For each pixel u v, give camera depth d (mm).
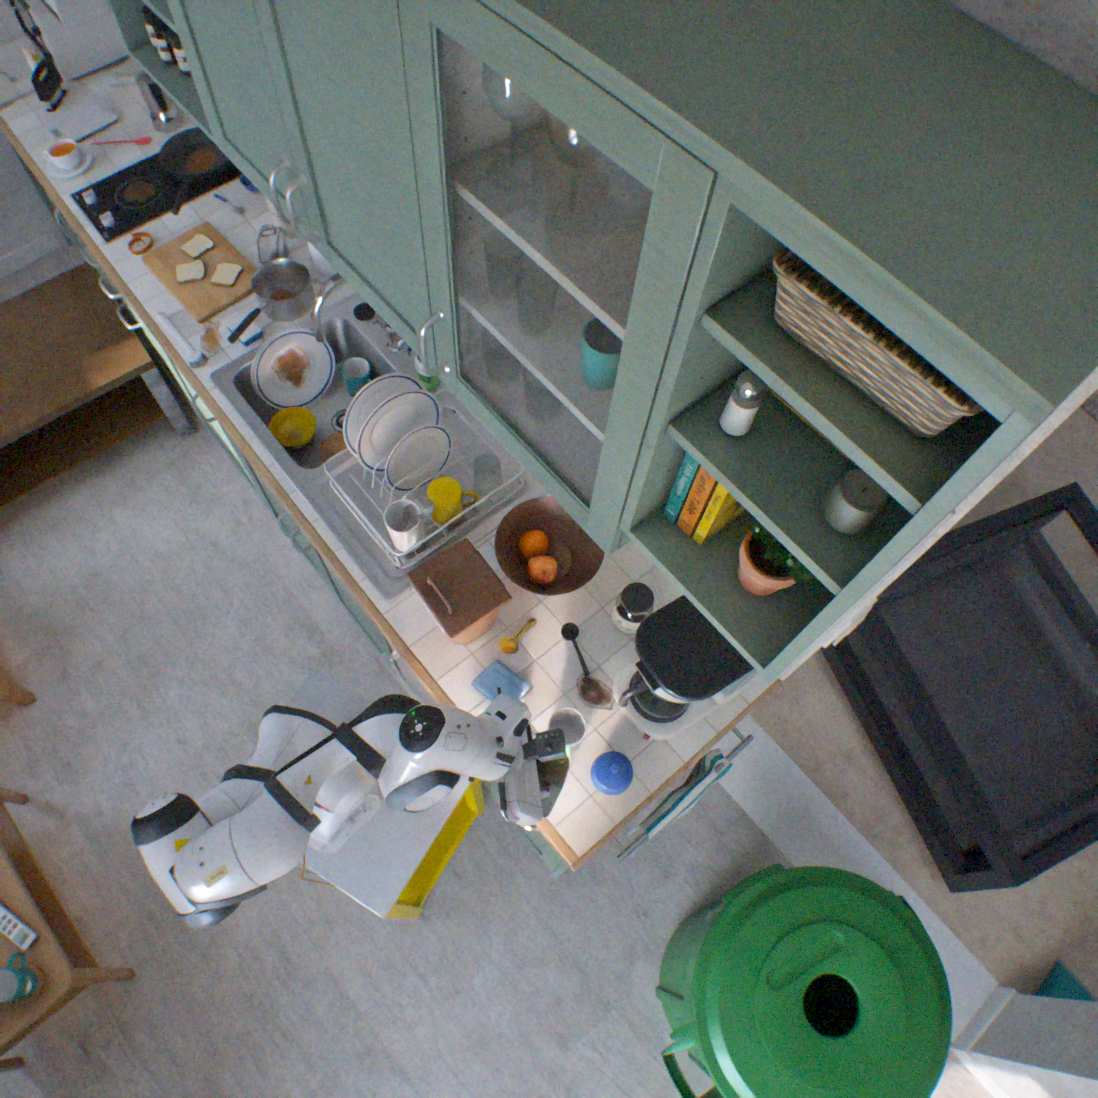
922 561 2449
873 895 1703
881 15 636
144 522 2816
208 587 2719
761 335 717
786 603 1076
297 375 2130
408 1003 2196
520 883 2354
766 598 1078
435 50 790
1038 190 544
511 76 715
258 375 2044
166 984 2178
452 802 1761
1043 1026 1935
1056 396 459
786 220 565
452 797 1766
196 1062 2095
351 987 2206
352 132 1070
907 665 2248
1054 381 464
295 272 2127
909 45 618
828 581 820
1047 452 3149
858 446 669
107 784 2413
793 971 1613
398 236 1158
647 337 798
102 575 2719
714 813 2470
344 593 2332
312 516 1849
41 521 2798
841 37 615
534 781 1233
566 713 1617
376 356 2097
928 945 1670
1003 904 2377
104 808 2381
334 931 2269
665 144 616
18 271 3321
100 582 2707
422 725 1062
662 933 2310
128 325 2575
